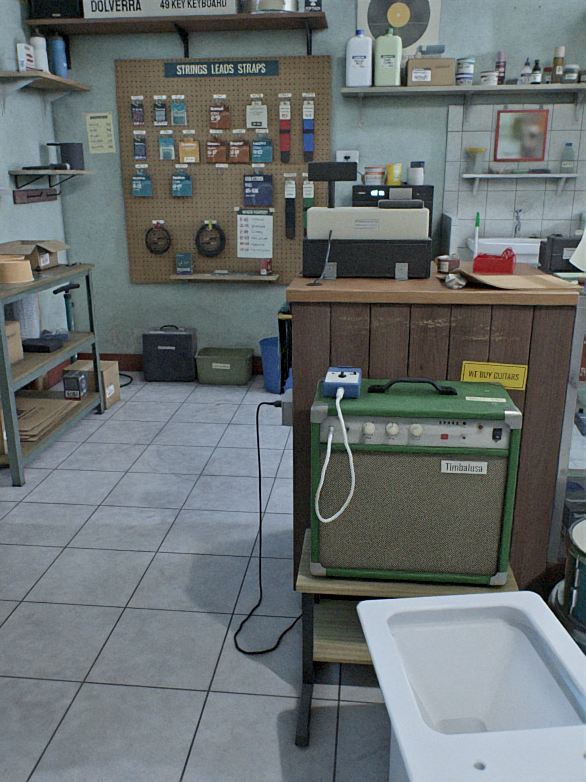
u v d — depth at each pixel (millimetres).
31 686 1670
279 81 3749
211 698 1629
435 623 1326
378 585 1536
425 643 1309
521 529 1773
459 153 3773
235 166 3902
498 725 1249
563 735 1002
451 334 1647
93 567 2175
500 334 1634
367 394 1511
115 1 3470
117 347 4312
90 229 4114
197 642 1825
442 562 1520
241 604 1984
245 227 3993
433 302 1617
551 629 1235
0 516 2504
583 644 1484
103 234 4115
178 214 4013
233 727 1543
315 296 1642
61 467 2920
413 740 995
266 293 4116
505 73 3643
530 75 3556
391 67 3503
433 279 1784
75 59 3846
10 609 1967
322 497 1505
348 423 1450
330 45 3691
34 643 1824
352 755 1467
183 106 3826
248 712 1586
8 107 3464
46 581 2102
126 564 2191
